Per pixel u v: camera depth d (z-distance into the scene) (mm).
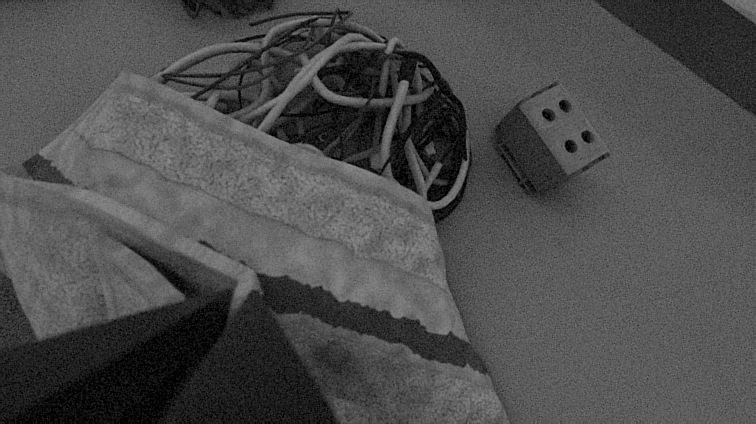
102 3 242
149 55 237
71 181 182
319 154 186
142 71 233
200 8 252
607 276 244
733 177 283
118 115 173
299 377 54
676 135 286
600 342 231
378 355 187
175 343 73
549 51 290
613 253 249
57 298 139
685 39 317
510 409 211
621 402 222
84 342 60
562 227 249
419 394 196
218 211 164
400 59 214
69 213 127
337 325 175
